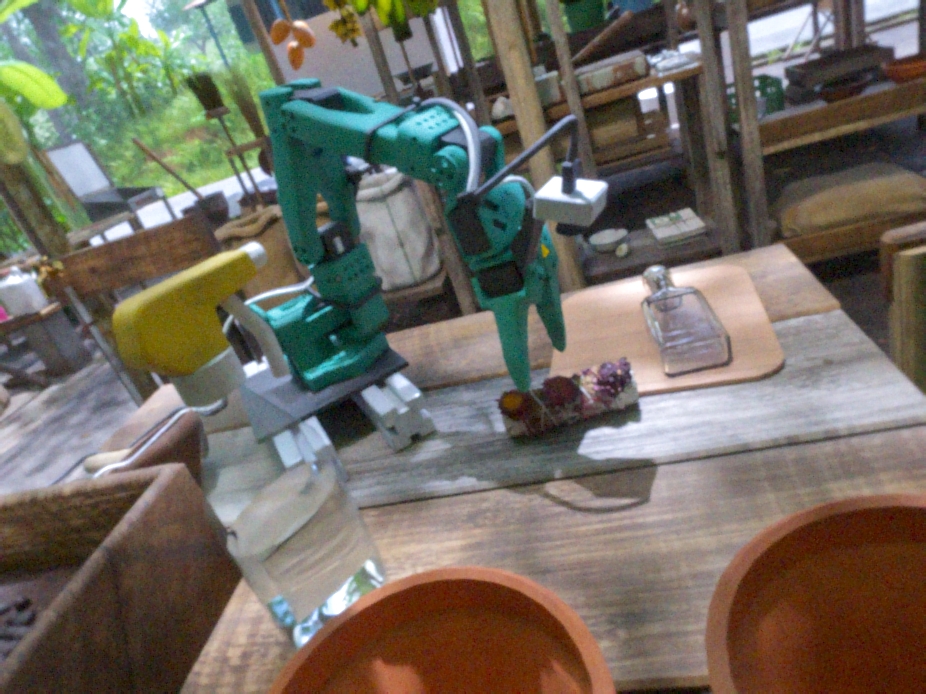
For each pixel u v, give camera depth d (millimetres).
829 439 381
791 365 449
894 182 1856
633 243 2204
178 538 386
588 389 456
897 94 1668
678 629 298
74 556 452
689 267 645
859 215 1872
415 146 405
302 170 486
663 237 2046
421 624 243
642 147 3335
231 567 426
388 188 2064
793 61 5418
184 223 1971
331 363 562
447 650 244
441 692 248
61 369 3910
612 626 311
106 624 324
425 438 519
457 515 422
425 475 473
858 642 217
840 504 205
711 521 349
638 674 285
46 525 439
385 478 486
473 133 399
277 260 2289
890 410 379
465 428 513
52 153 6092
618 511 378
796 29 6534
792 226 1970
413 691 245
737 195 2184
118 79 17814
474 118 1919
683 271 642
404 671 243
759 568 202
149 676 343
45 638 292
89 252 2076
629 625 309
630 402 455
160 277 5899
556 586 344
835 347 451
